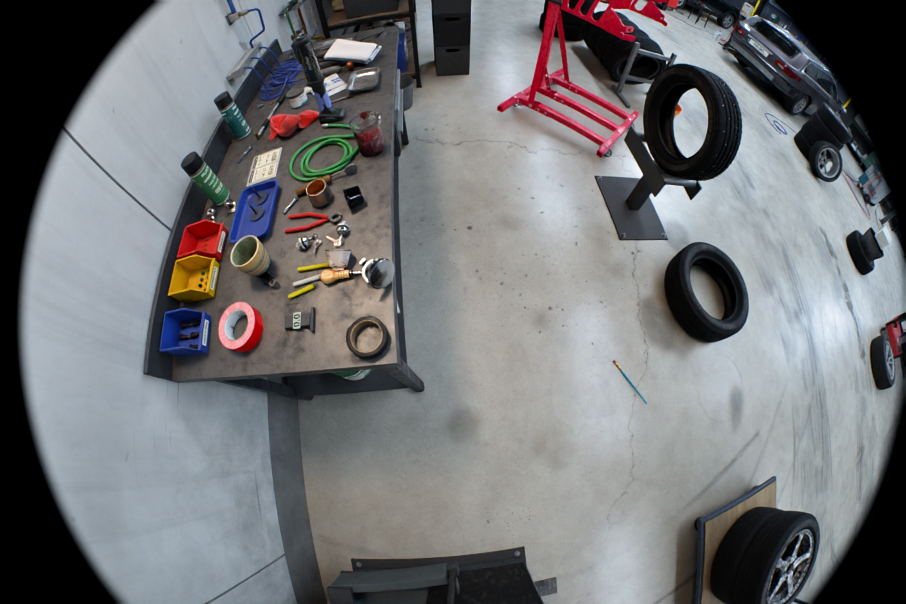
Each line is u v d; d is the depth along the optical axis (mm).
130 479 418
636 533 1292
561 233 1810
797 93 2447
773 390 1509
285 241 754
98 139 321
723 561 966
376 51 1001
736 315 1474
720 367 1565
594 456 1431
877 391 1432
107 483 340
